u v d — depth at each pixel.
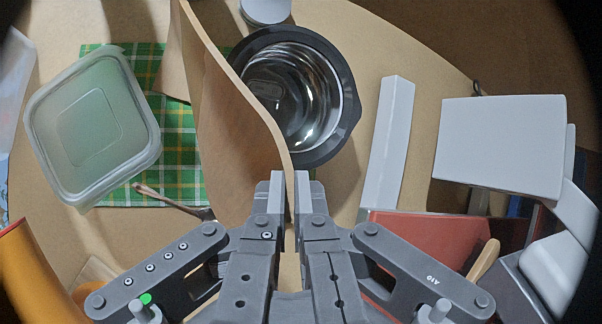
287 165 0.132
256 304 0.062
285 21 0.372
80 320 0.162
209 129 0.201
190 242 0.088
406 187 0.500
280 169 0.165
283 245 0.114
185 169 0.338
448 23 0.922
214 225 0.097
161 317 0.067
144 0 0.288
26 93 0.231
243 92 0.132
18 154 0.234
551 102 0.248
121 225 0.310
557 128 0.239
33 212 0.250
